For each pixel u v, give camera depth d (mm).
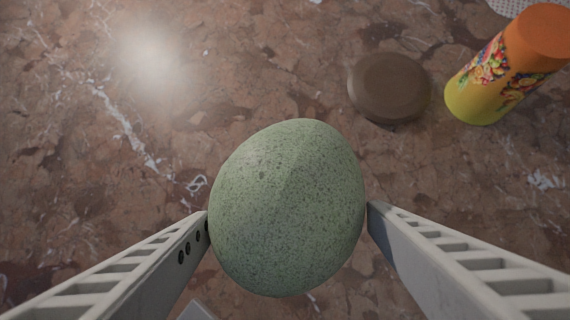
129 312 56
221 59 428
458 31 427
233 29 443
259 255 86
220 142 389
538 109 386
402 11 442
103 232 359
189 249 88
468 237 70
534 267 54
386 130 385
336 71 415
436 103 394
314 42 431
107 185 377
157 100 411
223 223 92
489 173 363
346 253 98
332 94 404
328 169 94
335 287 331
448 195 357
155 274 67
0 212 371
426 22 434
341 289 330
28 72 433
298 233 85
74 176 382
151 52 436
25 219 367
